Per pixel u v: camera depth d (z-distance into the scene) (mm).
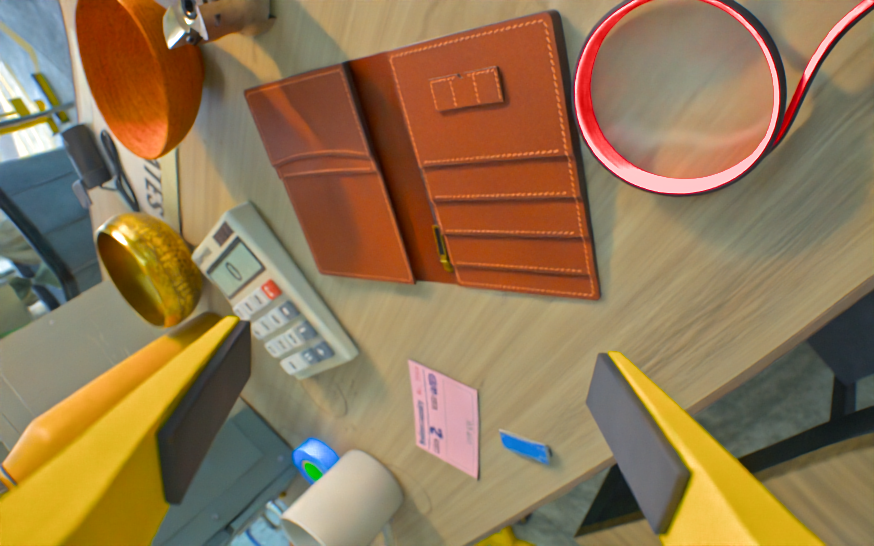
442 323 352
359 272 369
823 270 198
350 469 497
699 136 204
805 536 51
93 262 2031
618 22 200
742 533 52
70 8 437
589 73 213
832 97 168
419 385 403
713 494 58
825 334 845
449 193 283
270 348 472
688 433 69
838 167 178
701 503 60
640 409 76
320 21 285
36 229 2015
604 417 87
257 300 433
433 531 521
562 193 244
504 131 244
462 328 343
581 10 206
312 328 418
